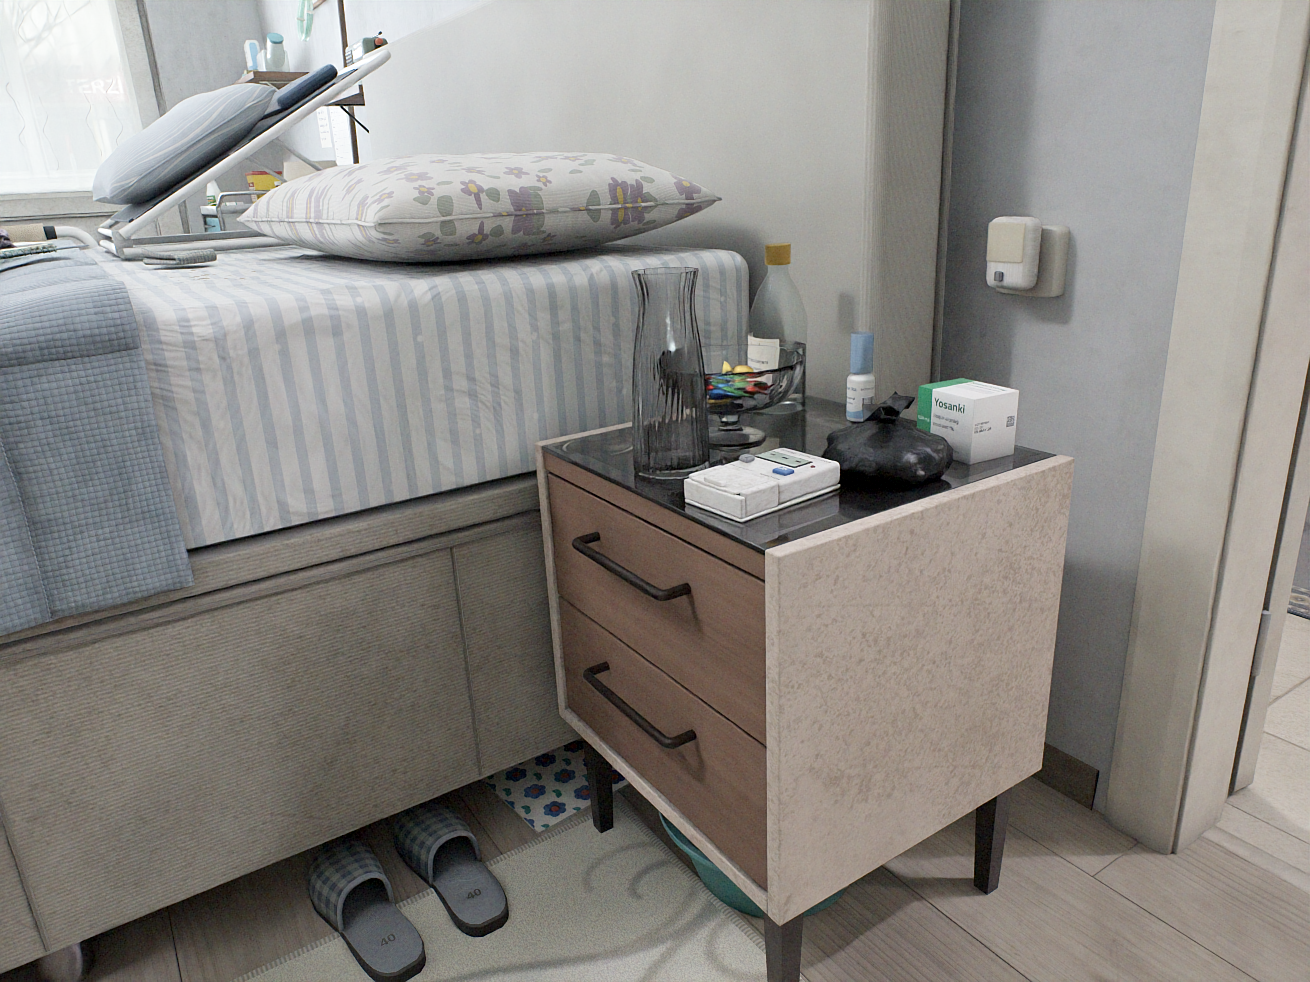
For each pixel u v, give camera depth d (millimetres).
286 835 1058
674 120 1366
